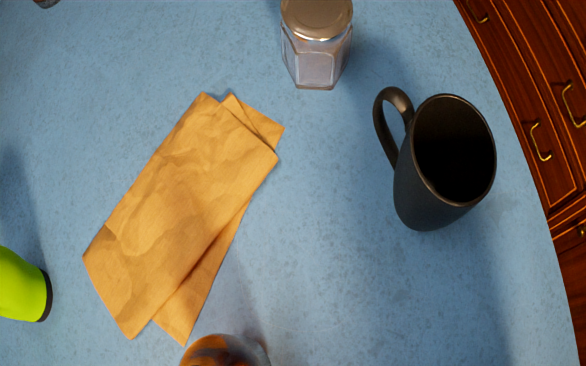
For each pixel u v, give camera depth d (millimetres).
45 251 367
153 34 457
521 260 349
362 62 430
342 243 365
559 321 322
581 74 615
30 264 329
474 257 354
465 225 366
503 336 325
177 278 343
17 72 460
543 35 718
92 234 373
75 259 364
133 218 361
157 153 393
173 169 374
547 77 746
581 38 584
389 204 376
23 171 402
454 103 284
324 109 412
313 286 353
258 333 340
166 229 352
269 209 378
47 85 444
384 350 331
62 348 331
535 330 323
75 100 431
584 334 706
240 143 379
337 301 348
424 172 373
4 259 265
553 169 798
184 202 360
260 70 430
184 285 353
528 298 335
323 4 353
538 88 794
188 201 360
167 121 414
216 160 375
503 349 321
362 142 398
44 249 367
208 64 436
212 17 460
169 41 451
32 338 332
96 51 456
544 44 724
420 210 287
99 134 413
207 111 398
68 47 464
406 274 353
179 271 343
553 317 325
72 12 488
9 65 467
